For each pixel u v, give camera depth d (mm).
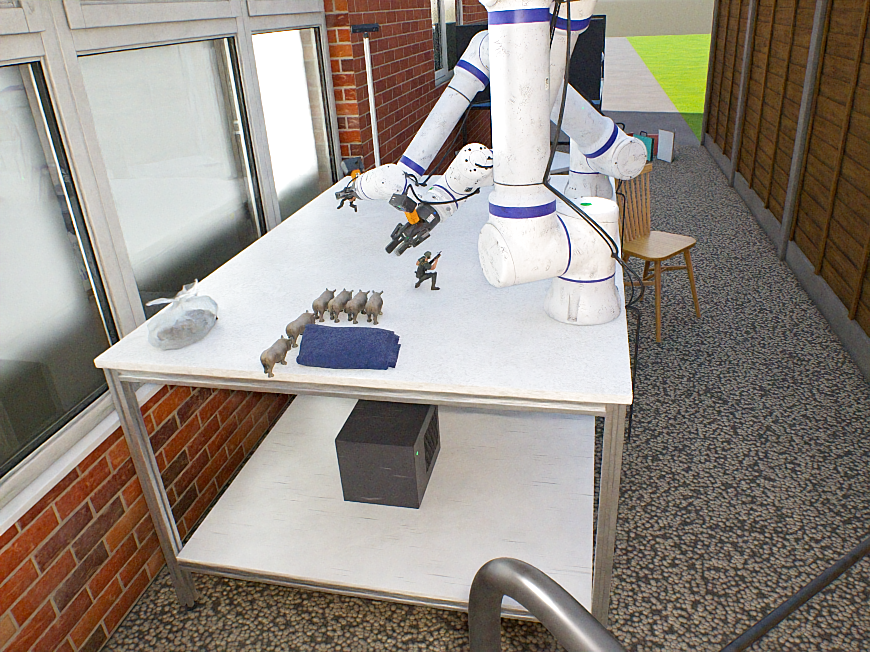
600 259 1596
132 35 1981
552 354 1527
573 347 1552
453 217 2548
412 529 1980
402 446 1961
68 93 1745
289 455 2348
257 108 2760
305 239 2408
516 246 1511
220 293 1984
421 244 2282
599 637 429
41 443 1733
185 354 1634
